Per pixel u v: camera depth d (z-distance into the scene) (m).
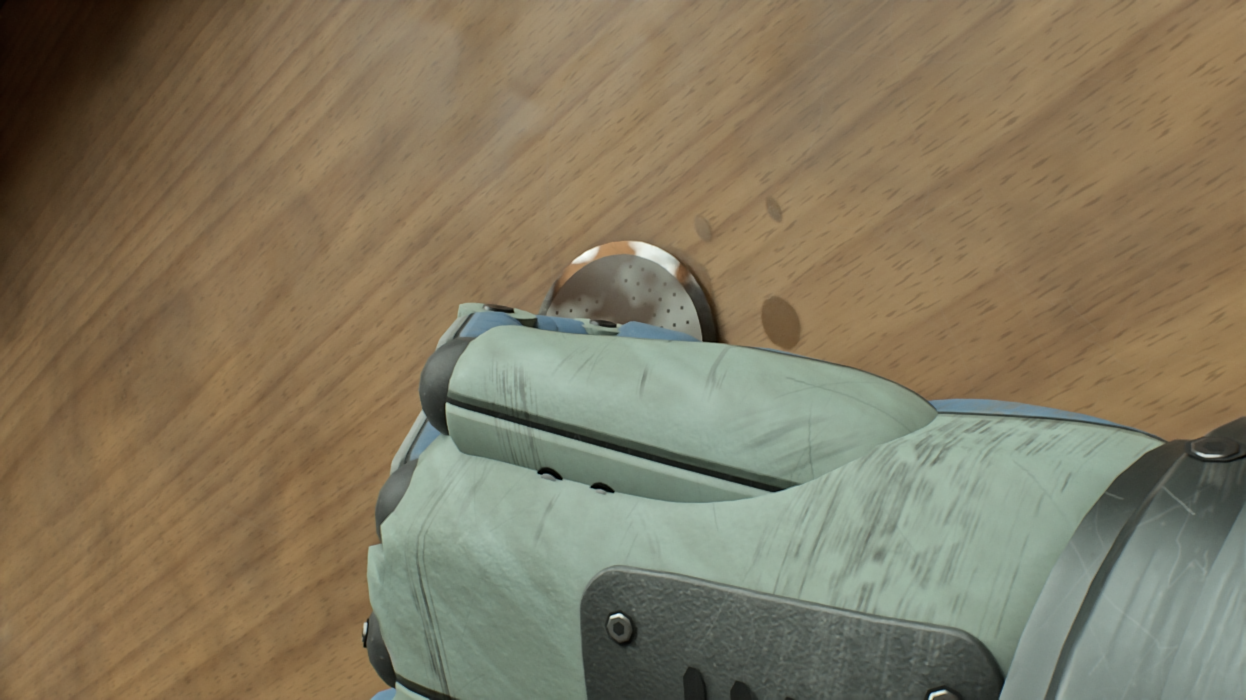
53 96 0.517
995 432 0.089
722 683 0.089
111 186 0.476
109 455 0.463
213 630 0.408
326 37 0.388
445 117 0.347
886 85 0.255
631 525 0.098
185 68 0.444
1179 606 0.063
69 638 0.475
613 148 0.304
